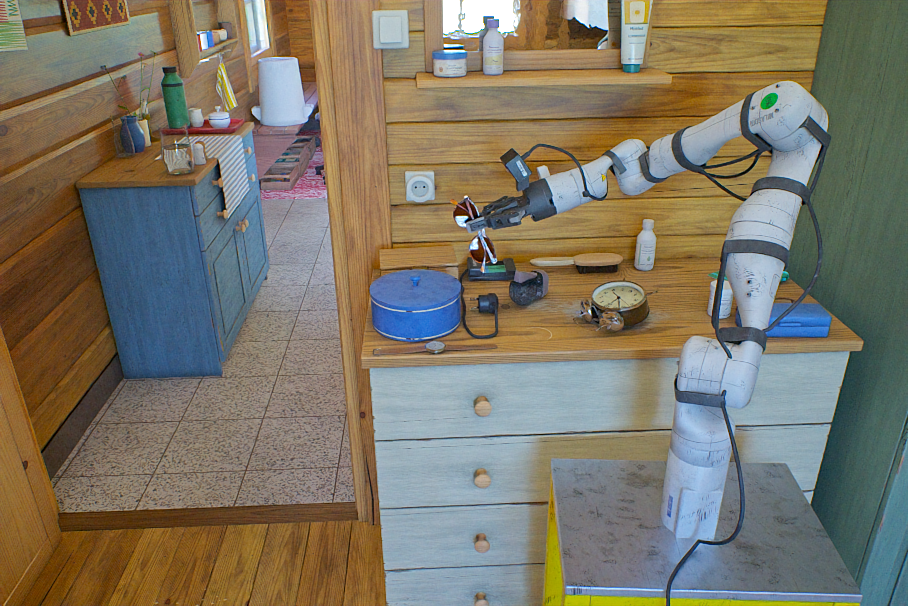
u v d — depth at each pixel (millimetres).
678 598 1059
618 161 1343
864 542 1476
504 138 1649
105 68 2760
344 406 2679
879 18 1373
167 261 2671
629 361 1399
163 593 1884
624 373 1410
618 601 1067
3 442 1792
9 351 2114
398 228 1731
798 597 1042
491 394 1417
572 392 1424
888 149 1361
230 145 3009
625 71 1519
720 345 1038
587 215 1738
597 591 1058
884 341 1392
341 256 1755
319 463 2373
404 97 1599
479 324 1475
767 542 1133
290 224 4584
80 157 2580
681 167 1270
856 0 1444
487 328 1458
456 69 1475
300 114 5148
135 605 1849
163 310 2756
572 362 1394
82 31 2597
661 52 1582
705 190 1724
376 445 1458
